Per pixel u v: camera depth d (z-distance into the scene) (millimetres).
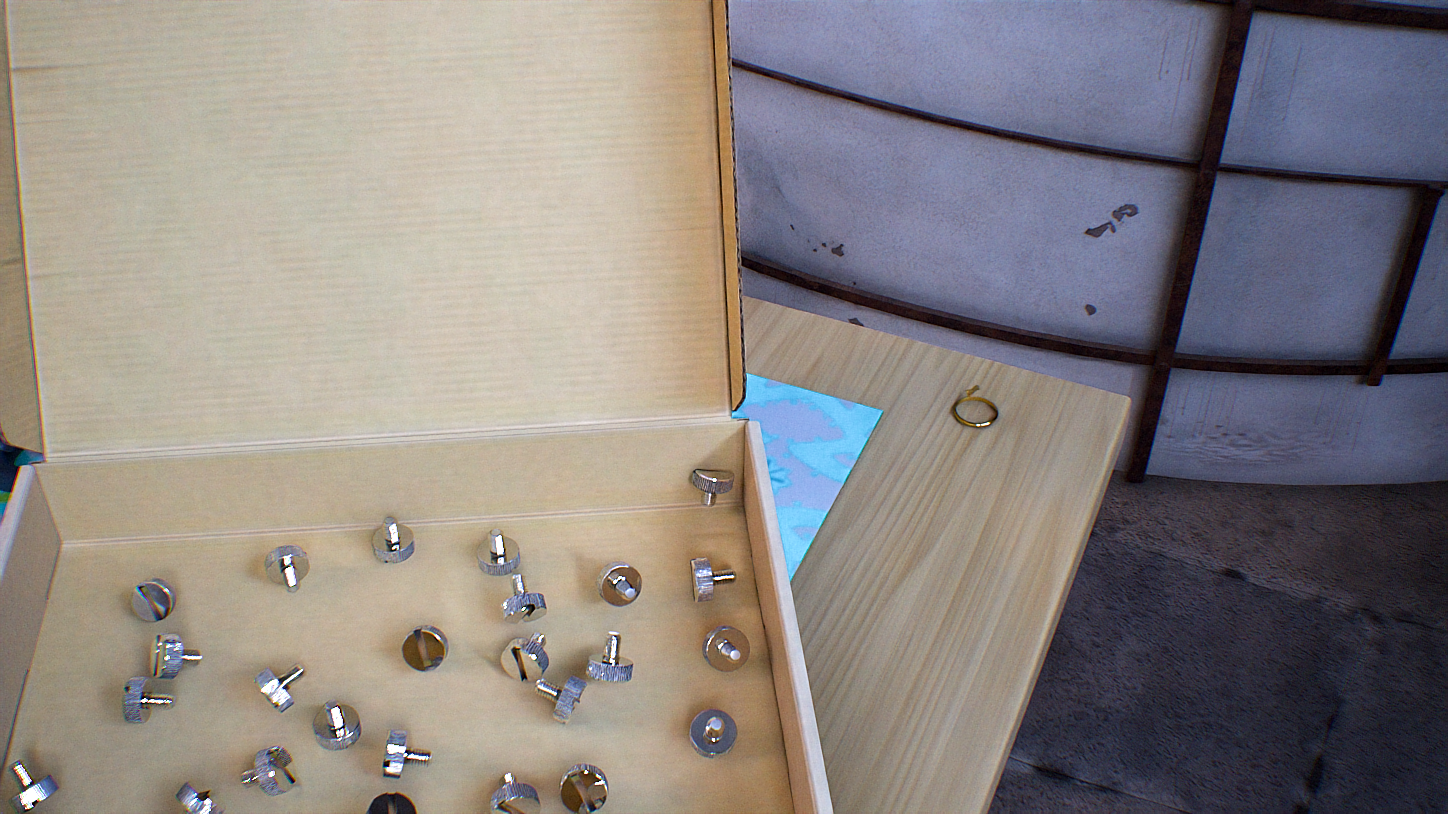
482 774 534
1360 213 1478
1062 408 685
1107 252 1552
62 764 533
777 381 697
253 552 613
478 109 582
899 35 1487
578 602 595
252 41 571
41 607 584
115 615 586
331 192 582
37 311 578
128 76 569
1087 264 1567
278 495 609
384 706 556
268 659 572
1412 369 1585
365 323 590
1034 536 626
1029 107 1479
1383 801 1380
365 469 605
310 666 569
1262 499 1682
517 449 607
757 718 554
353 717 544
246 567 606
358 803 524
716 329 602
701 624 587
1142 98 1438
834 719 557
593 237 593
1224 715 1457
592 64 584
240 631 582
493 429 599
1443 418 1650
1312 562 1610
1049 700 1473
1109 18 1398
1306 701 1469
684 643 580
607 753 542
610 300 597
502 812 510
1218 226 1506
